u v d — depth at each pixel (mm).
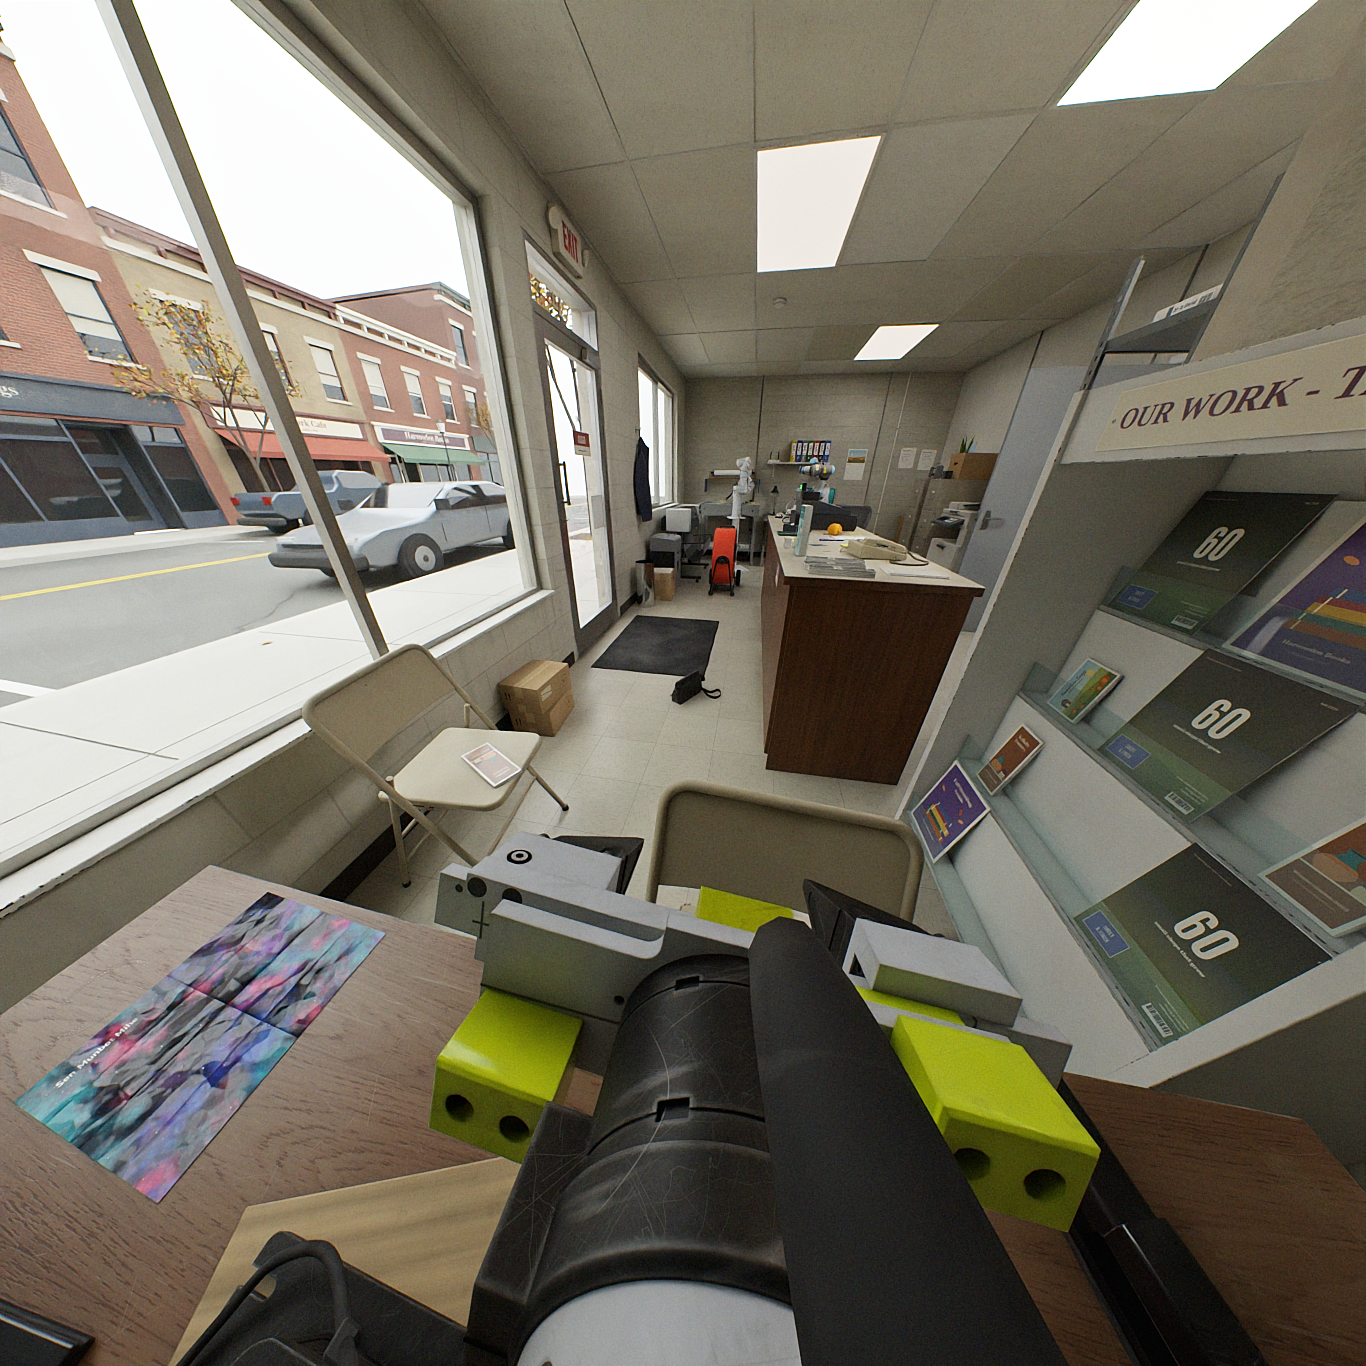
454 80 1252
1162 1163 281
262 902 467
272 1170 278
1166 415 574
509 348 1750
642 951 96
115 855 712
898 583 1250
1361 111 586
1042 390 2503
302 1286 226
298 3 849
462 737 1283
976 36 1167
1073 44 1176
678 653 2935
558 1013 97
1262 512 659
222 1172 276
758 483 6005
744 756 1862
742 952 90
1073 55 1208
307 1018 364
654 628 3418
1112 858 740
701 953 91
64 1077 318
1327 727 513
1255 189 1720
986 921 976
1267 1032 395
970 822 1068
